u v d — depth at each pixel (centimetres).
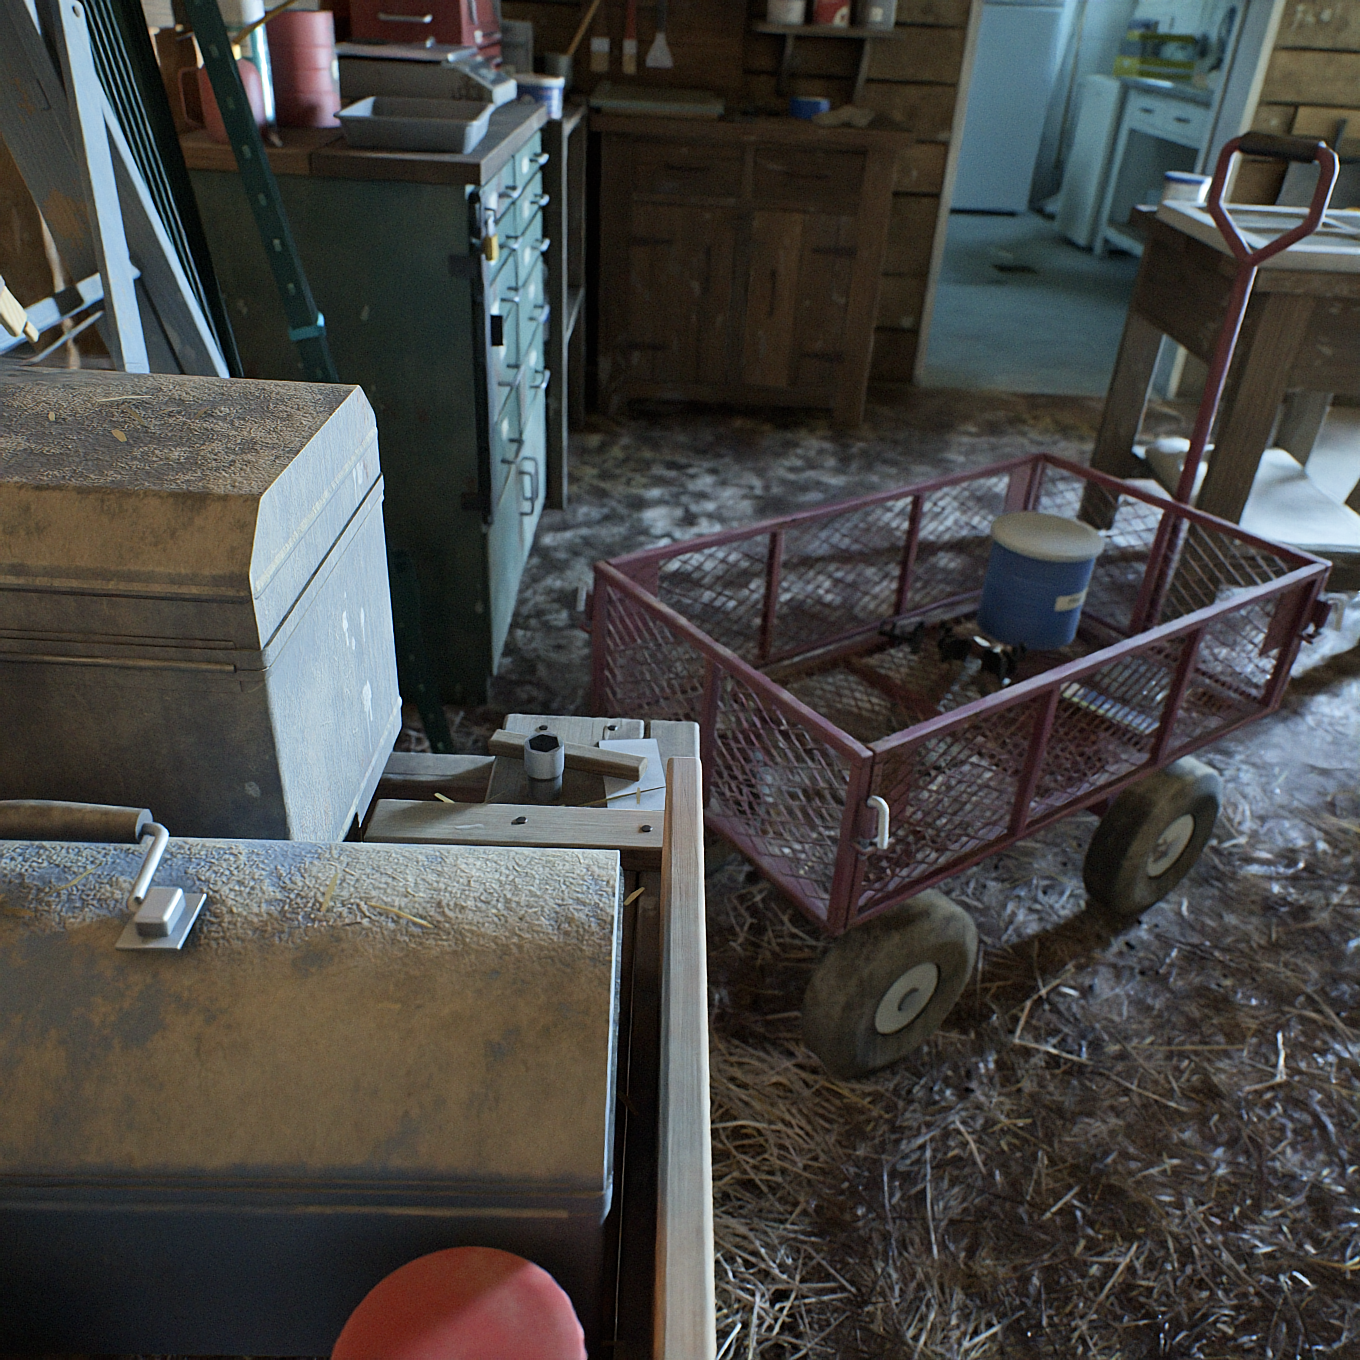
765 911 168.0
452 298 173.1
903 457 337.3
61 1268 40.1
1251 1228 128.6
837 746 110.2
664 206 322.7
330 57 184.8
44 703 53.1
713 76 348.4
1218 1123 140.5
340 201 165.9
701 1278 37.7
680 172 318.1
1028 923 169.3
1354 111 353.5
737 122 309.4
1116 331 484.5
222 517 50.1
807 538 284.3
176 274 117.7
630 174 318.4
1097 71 743.4
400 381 179.7
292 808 56.9
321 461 58.6
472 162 162.1
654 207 322.9
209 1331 42.3
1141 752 146.6
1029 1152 135.1
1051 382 413.6
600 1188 38.2
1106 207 611.2
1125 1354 115.3
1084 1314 119.1
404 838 66.7
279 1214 37.9
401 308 173.8
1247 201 369.2
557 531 279.6
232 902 42.4
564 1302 36.1
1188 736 152.4
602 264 330.9
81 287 105.8
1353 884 181.0
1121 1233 126.9
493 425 187.5
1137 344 272.8
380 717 73.5
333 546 60.9
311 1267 40.3
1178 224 238.4
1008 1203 129.6
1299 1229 128.8
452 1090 38.4
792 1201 128.1
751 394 350.9
